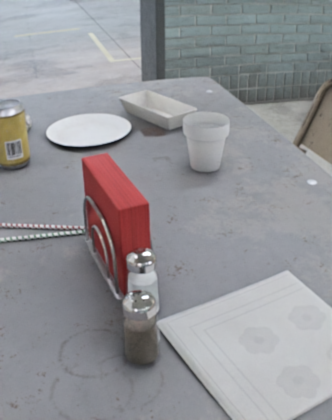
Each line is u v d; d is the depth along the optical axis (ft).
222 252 2.291
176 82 4.484
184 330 1.852
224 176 2.921
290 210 2.594
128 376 1.679
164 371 1.698
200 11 9.683
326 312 1.908
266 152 3.200
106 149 3.257
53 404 1.567
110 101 4.062
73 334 1.853
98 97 4.157
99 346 1.801
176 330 1.853
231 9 9.824
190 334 1.834
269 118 10.348
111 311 1.964
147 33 10.290
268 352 1.744
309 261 2.219
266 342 1.787
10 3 27.386
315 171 2.973
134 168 3.019
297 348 1.753
